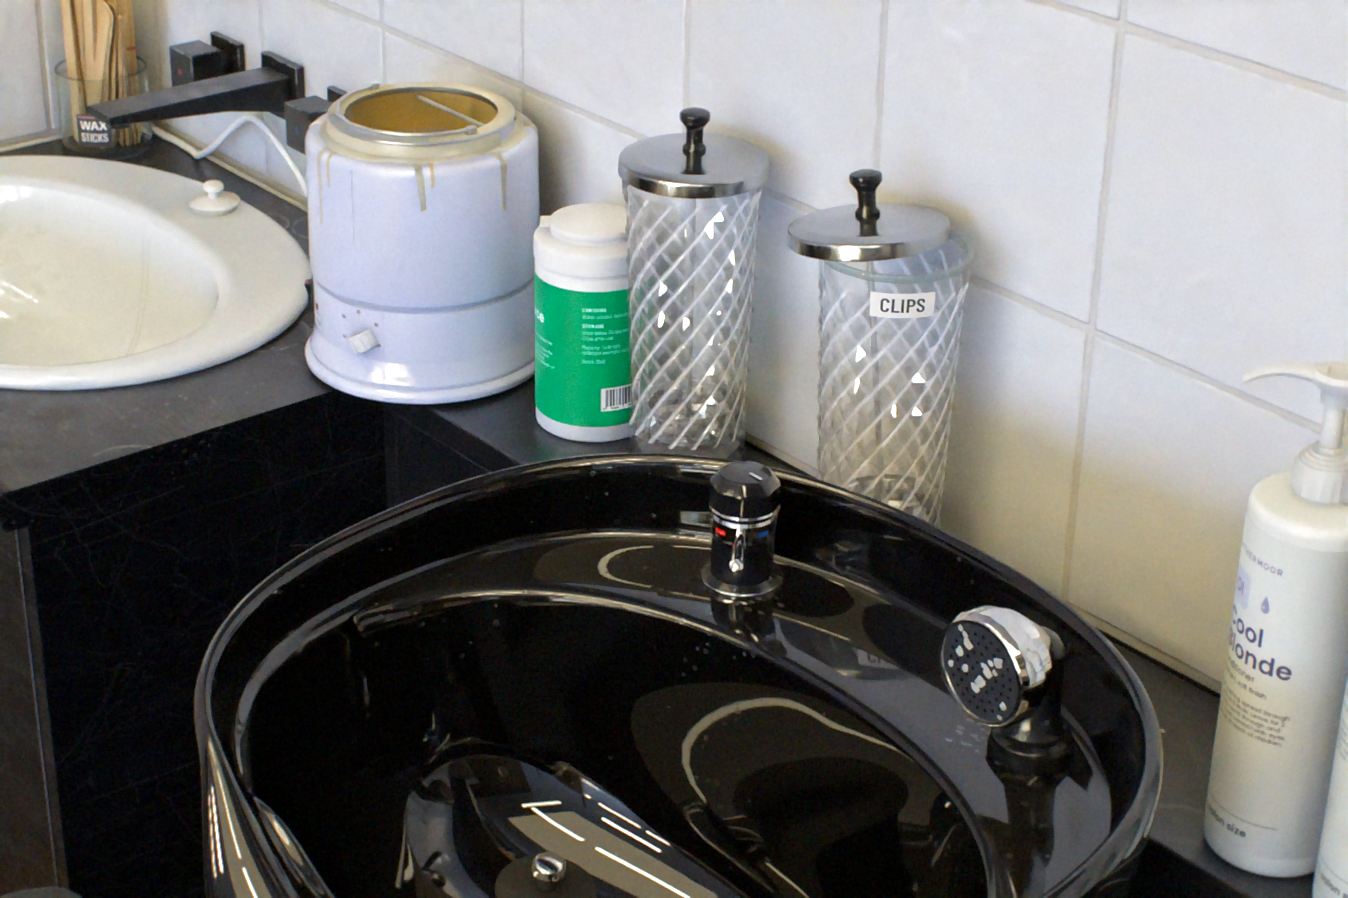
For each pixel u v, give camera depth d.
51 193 2.359
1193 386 1.561
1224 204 1.501
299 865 1.332
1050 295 1.636
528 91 2.028
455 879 1.533
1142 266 1.566
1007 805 1.351
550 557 1.584
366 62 2.204
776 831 1.510
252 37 2.347
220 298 2.133
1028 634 1.323
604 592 1.550
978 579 1.482
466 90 2.014
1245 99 1.467
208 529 1.970
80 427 1.934
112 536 1.913
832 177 1.769
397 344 1.960
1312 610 1.359
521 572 1.568
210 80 2.281
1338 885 1.385
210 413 1.960
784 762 1.497
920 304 1.607
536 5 1.984
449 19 2.085
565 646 1.559
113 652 1.953
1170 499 1.603
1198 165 1.508
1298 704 1.386
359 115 2.001
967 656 1.344
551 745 1.575
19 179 2.371
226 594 2.005
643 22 1.886
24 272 2.386
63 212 2.358
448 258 1.929
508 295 1.981
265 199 2.372
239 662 1.436
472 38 2.066
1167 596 1.629
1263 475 1.537
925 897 1.393
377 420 2.042
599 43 1.935
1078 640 1.411
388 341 1.961
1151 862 1.480
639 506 1.601
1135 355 1.592
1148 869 1.483
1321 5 1.406
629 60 1.912
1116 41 1.532
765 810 1.515
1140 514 1.628
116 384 1.996
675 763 1.553
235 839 1.317
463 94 2.017
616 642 1.549
